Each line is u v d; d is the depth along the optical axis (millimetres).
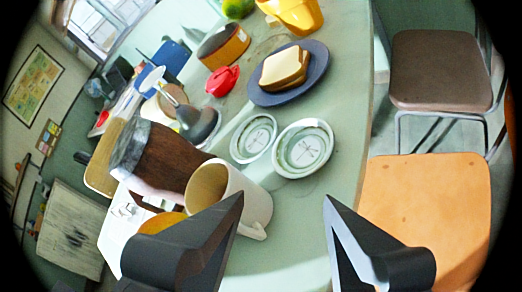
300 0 430
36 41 1580
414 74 609
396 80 645
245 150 420
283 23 512
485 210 303
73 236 1732
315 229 278
